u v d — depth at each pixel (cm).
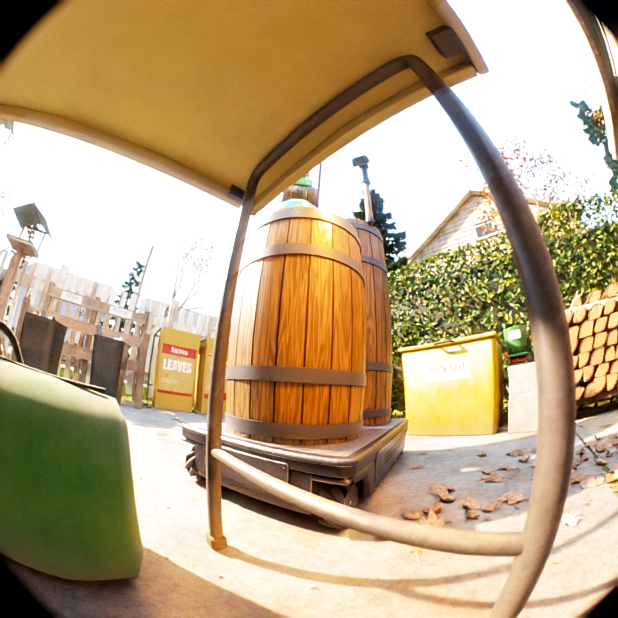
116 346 147.5
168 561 17.9
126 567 9.3
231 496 47.3
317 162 42.7
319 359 52.1
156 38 15.9
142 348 172.3
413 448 106.8
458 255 206.4
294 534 33.3
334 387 52.0
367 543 30.0
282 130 38.5
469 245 195.4
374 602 14.9
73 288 178.9
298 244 59.6
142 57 18.3
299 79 28.5
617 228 91.1
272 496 39.4
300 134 37.2
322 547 29.2
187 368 216.4
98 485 11.5
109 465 13.4
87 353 172.9
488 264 191.0
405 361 163.2
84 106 21.7
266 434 46.9
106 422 16.1
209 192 49.5
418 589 15.9
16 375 10.4
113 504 11.7
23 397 9.5
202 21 15.8
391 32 19.1
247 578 19.1
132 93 24.4
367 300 96.3
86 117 24.4
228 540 28.1
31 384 11.2
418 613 11.4
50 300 152.5
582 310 85.8
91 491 10.6
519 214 10.6
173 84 25.7
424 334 226.1
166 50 18.9
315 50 23.4
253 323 55.5
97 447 13.4
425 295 228.8
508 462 58.2
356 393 56.4
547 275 9.1
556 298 8.6
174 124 33.9
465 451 86.1
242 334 56.7
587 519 12.2
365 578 20.3
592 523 10.3
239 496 48.1
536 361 9.4
